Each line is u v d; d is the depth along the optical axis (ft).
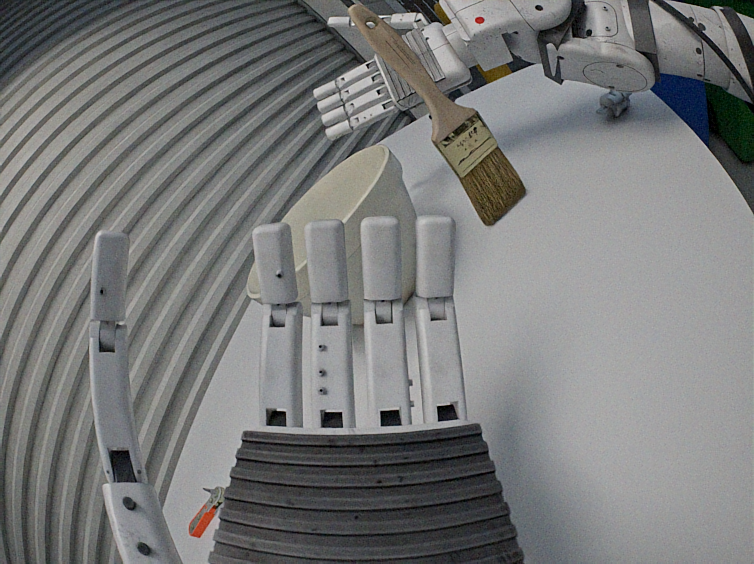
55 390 0.976
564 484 0.356
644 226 0.510
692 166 0.441
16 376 0.697
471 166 0.773
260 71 2.576
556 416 0.450
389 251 0.342
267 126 2.654
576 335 0.518
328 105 1.000
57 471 0.745
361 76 0.944
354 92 0.960
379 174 0.689
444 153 0.739
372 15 0.515
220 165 2.247
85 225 1.318
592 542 0.245
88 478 0.947
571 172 0.778
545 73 0.725
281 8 2.903
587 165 0.743
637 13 0.311
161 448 1.507
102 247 0.210
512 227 0.829
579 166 0.766
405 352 0.347
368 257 0.344
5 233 0.732
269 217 2.526
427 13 10.795
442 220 0.337
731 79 0.187
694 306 0.339
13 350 0.729
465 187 0.809
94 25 0.985
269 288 0.348
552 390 0.488
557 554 0.269
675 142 0.510
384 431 0.275
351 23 0.876
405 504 0.189
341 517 0.182
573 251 0.634
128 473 0.165
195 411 1.763
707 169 0.396
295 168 2.855
